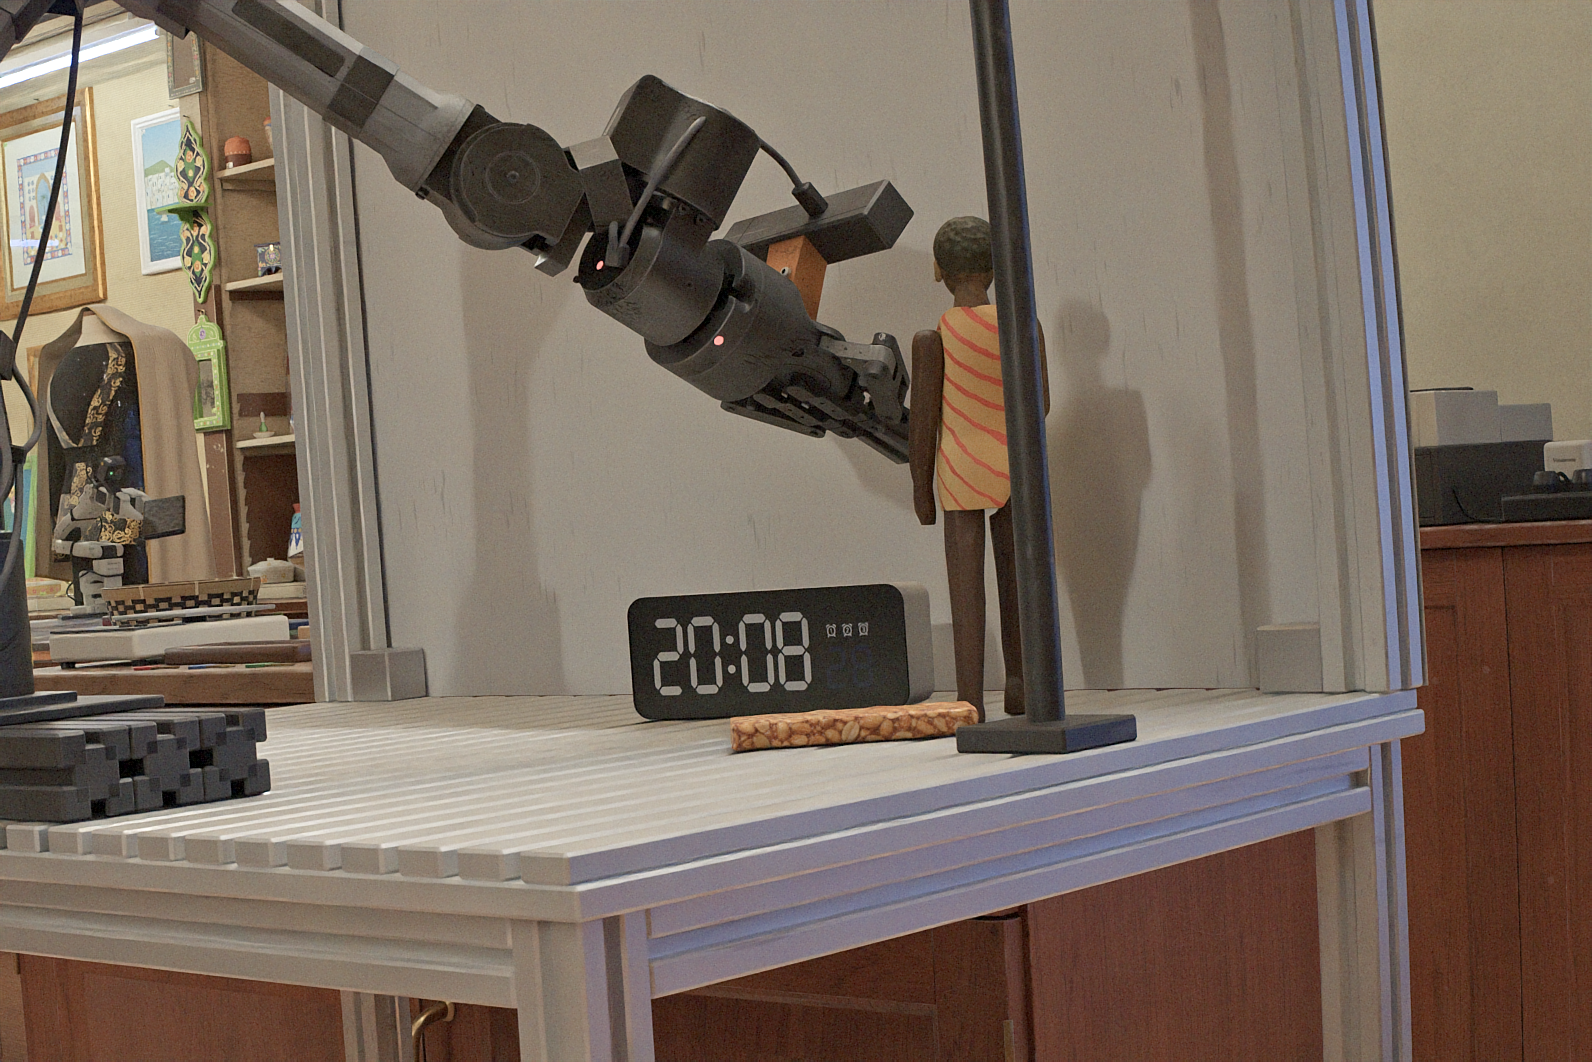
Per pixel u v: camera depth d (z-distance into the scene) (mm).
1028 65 1554
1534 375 5302
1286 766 1322
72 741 1229
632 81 1786
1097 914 1825
